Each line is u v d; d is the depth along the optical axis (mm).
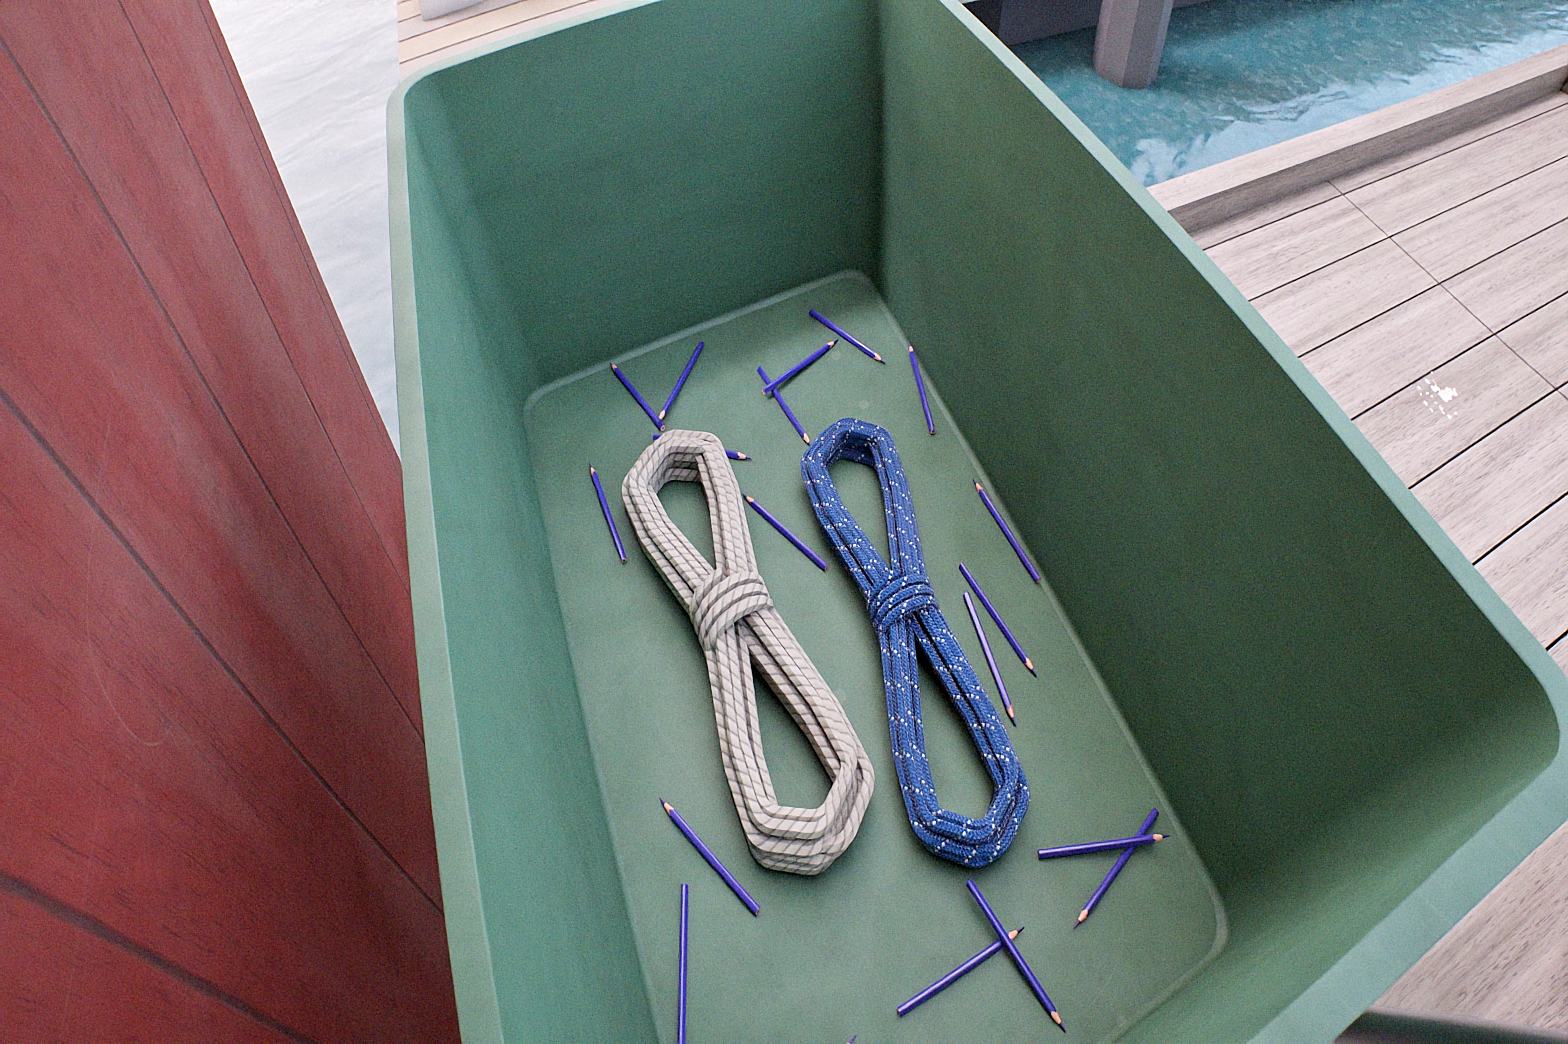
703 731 736
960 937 631
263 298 767
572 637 792
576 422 945
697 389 967
